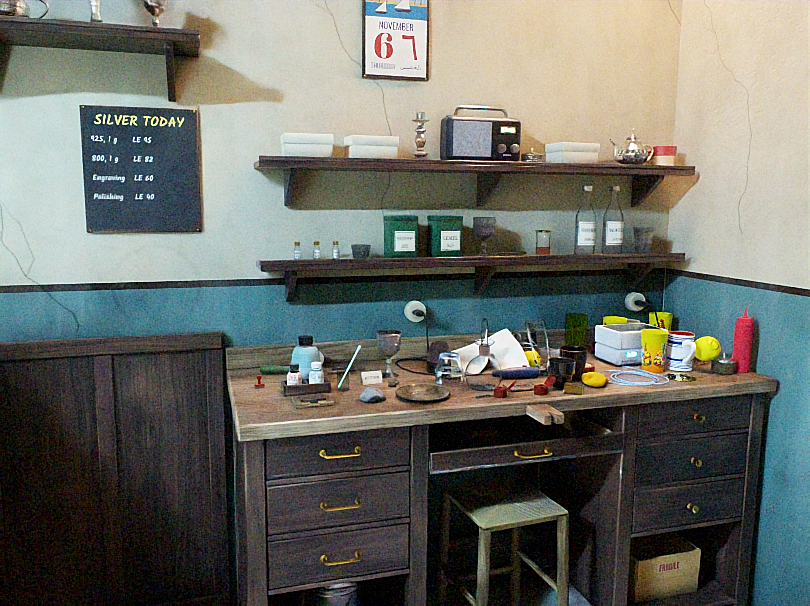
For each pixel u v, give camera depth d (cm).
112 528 208.2
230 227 208.0
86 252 197.3
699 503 206.8
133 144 195.9
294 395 184.5
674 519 204.9
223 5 198.7
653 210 250.6
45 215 192.9
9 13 170.2
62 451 201.8
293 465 168.0
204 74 199.8
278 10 203.3
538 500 204.5
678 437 201.0
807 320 197.1
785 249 203.6
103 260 198.9
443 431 208.6
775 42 204.5
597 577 210.9
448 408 175.2
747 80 215.3
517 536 223.1
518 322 241.0
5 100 186.1
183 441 211.6
